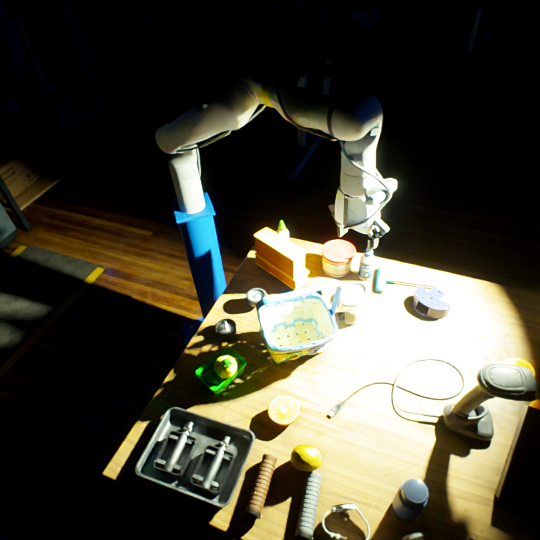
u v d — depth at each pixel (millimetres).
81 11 3546
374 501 894
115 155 3648
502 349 1128
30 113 2735
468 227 2749
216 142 3700
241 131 3810
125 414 1990
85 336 2320
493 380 844
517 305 1226
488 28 4249
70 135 3785
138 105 4016
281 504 901
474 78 4286
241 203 3070
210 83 4588
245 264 1408
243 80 994
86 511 1710
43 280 2637
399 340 1167
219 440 1002
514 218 2783
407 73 4466
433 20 4567
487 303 1237
